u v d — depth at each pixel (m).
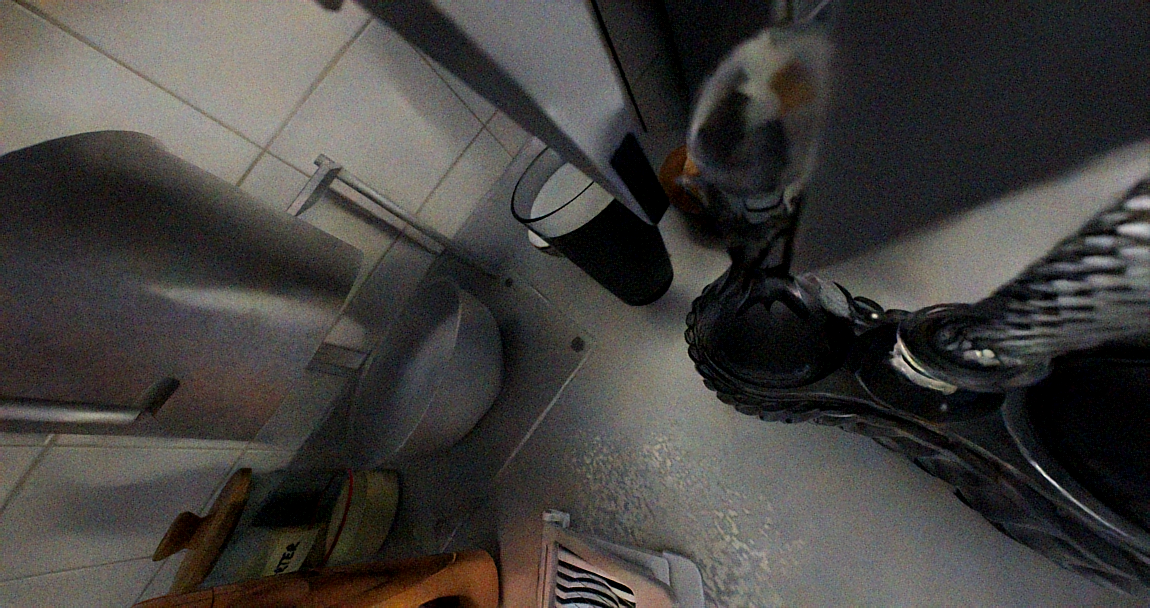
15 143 0.177
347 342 0.371
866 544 0.116
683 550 0.152
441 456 0.309
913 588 0.104
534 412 0.260
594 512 0.191
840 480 0.130
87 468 0.262
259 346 0.134
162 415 0.120
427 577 0.168
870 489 0.123
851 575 0.114
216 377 0.125
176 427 0.127
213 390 0.126
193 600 0.105
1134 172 0.116
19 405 0.080
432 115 0.323
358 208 0.318
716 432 0.171
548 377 0.270
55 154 0.096
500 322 0.363
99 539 0.290
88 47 0.179
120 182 0.108
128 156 0.115
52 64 0.174
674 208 0.282
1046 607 0.086
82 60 0.180
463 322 0.231
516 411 0.274
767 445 0.153
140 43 0.190
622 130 0.058
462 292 0.265
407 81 0.295
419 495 0.308
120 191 0.107
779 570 0.128
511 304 0.367
